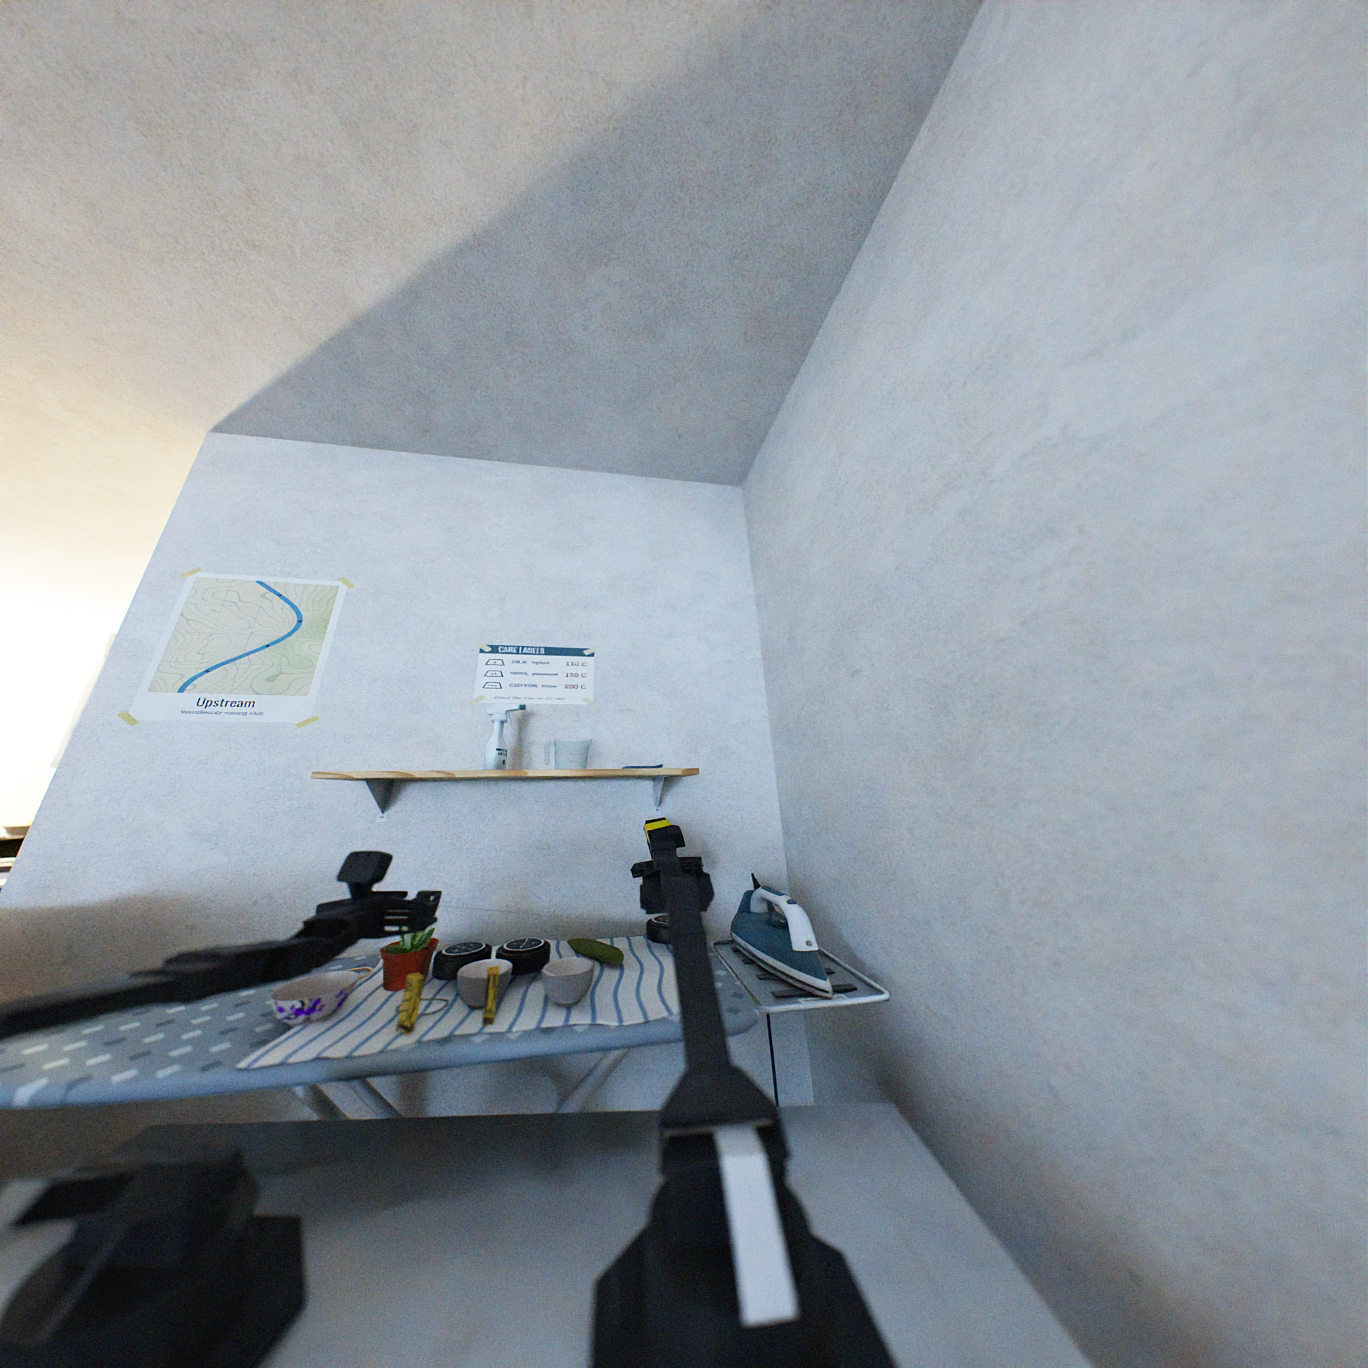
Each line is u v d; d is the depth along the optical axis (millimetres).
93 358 1017
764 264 859
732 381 1103
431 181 734
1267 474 321
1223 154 348
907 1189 421
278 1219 395
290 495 1199
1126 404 408
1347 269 289
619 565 1297
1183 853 360
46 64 611
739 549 1392
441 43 600
